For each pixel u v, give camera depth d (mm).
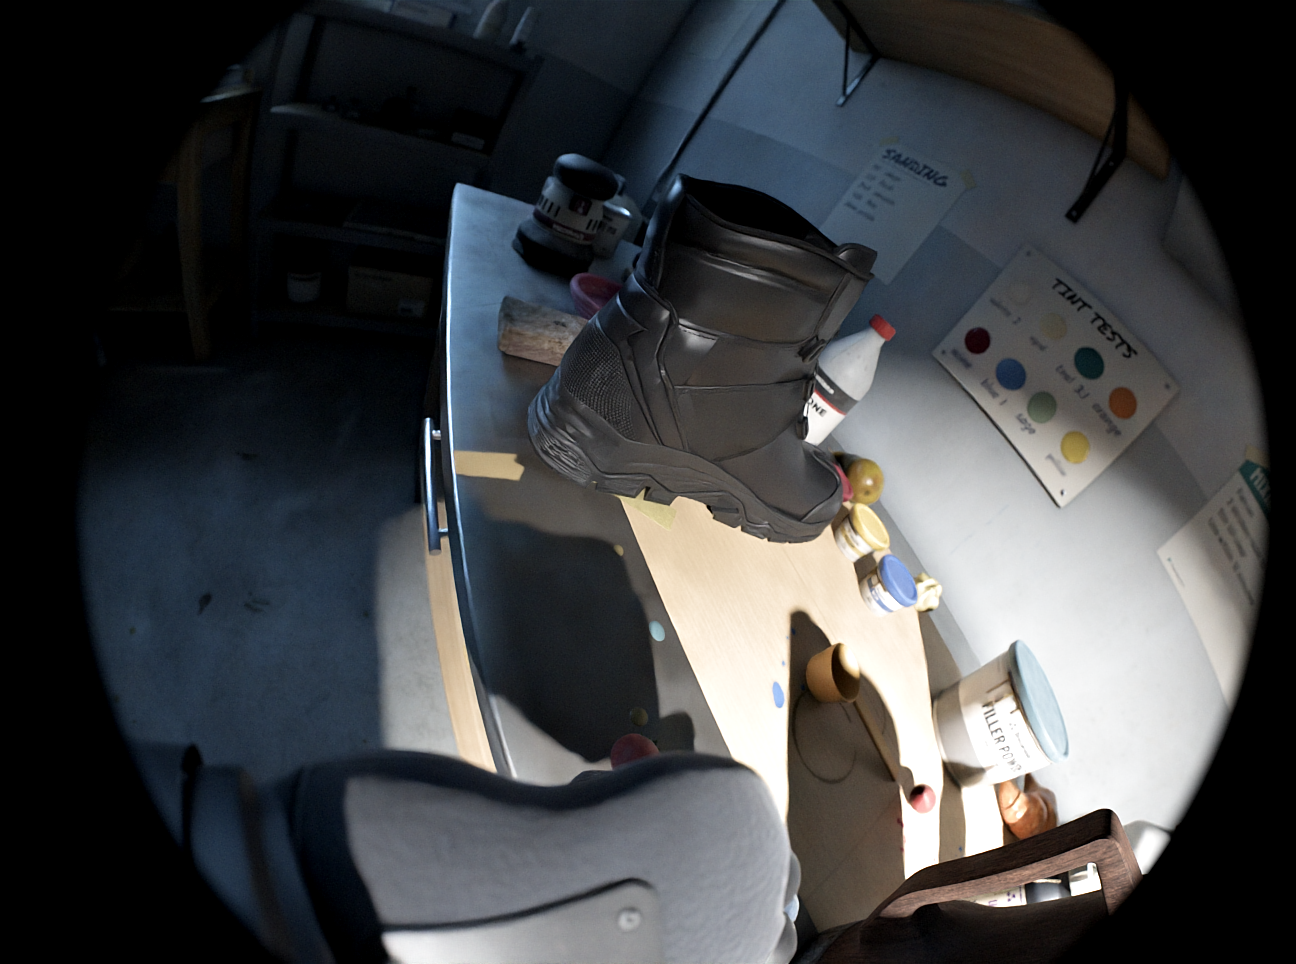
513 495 236
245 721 495
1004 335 435
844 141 611
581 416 244
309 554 812
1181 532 247
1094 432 343
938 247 505
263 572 701
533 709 164
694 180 195
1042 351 393
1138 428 293
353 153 956
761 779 64
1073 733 330
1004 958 56
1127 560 308
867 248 183
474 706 686
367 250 1199
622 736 178
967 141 426
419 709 772
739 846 50
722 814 53
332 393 1130
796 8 634
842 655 273
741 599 286
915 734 288
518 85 1054
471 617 177
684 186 171
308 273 1035
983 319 458
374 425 1170
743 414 256
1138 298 275
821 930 140
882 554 477
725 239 172
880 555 472
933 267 516
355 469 1038
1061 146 307
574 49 1013
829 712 256
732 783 59
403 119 811
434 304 1541
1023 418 423
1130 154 219
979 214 441
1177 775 187
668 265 189
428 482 354
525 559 213
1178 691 221
